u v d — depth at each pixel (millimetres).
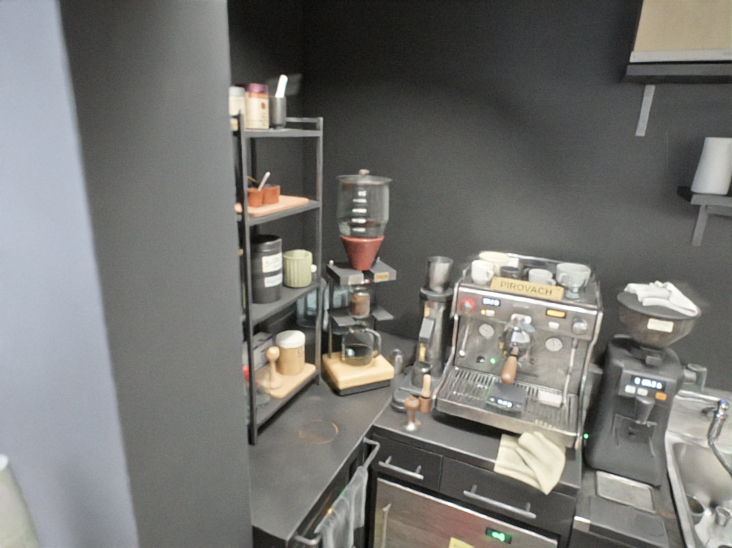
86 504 716
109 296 575
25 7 484
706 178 1211
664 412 1244
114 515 690
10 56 514
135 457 655
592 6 1355
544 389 1403
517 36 1454
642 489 1259
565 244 1561
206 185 696
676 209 1406
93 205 537
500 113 1534
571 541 1186
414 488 1365
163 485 716
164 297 657
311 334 1894
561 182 1515
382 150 1735
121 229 576
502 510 1245
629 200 1450
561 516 1178
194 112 652
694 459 1468
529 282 1329
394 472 1362
